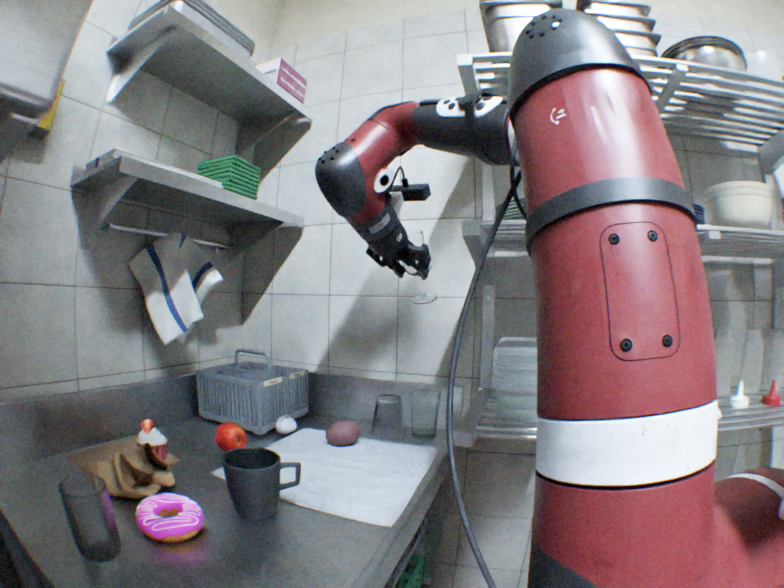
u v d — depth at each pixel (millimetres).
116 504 413
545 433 173
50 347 543
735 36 677
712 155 741
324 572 368
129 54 623
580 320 162
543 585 144
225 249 1091
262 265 1155
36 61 59
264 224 1060
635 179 156
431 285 986
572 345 163
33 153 475
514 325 916
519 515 883
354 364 1046
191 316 794
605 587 116
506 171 932
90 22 516
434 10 1004
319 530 466
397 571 656
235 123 1084
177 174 629
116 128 671
